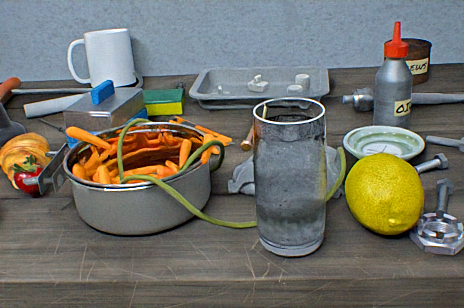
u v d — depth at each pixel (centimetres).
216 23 101.7
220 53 104.2
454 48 100.9
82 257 53.9
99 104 76.4
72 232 58.1
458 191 60.5
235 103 86.1
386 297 49.3
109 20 102.8
